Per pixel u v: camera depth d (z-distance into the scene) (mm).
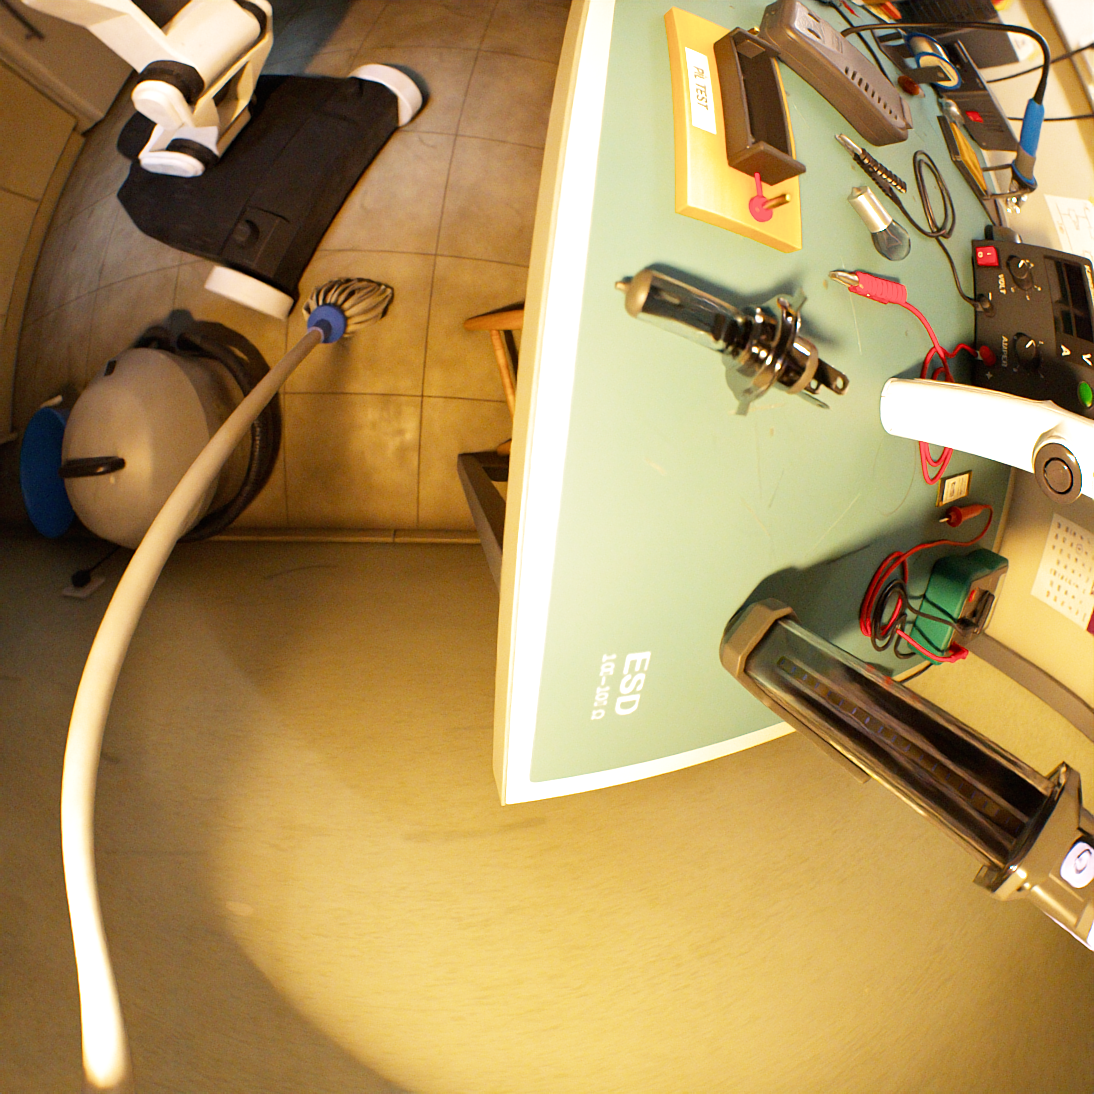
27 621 292
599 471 150
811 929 198
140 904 108
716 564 181
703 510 169
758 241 136
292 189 511
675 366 145
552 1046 128
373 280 775
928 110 124
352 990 142
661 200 122
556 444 144
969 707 380
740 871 266
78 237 362
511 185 781
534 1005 160
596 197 116
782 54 94
